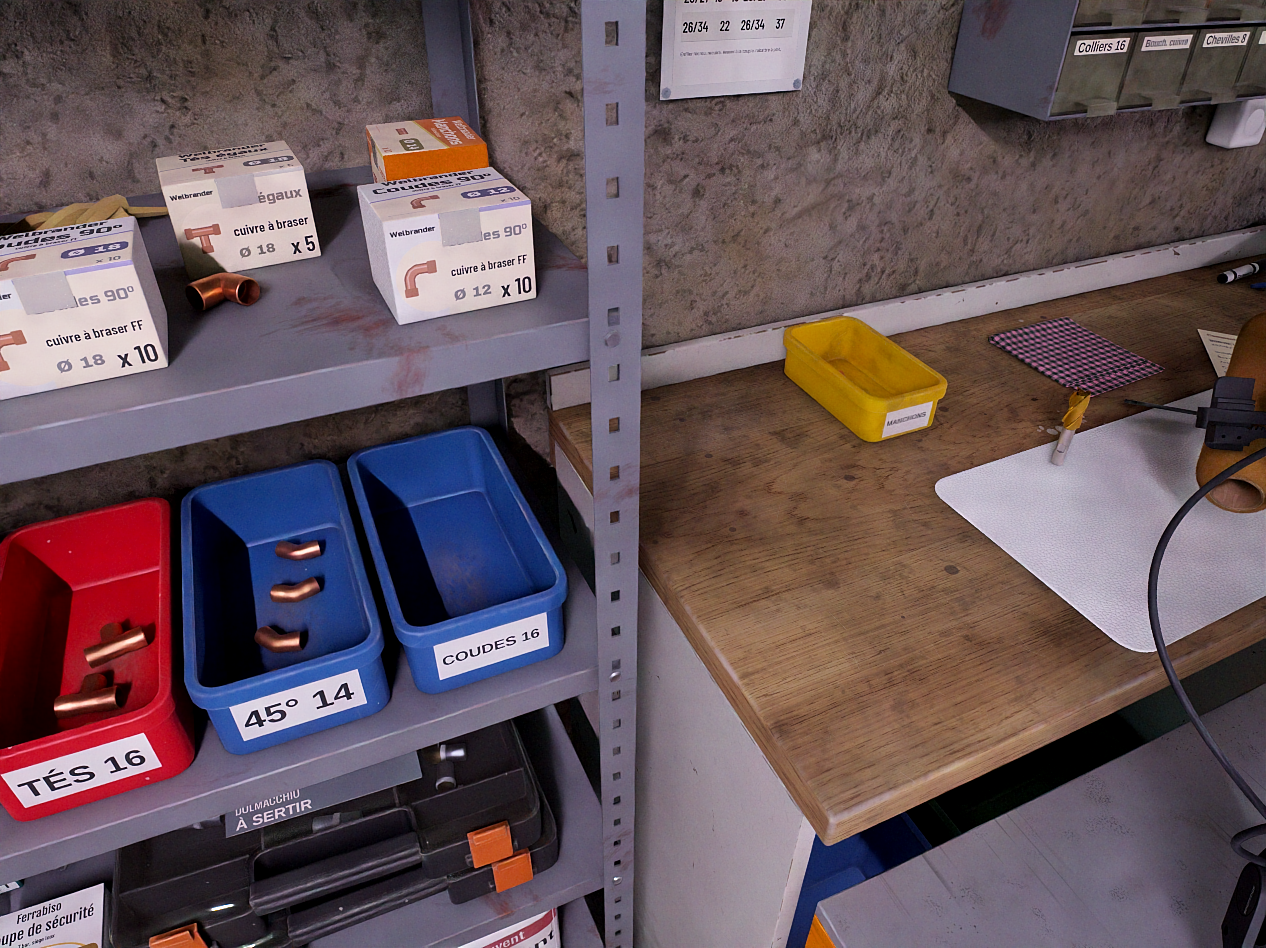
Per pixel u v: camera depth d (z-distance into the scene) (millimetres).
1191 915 594
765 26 875
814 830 617
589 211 479
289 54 727
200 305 534
